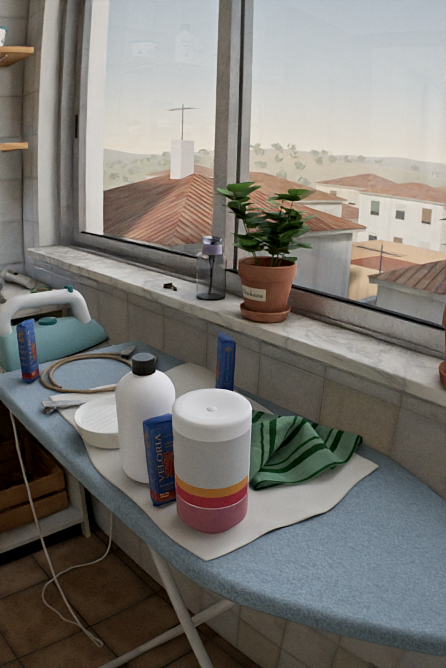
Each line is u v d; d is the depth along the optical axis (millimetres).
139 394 581
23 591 1405
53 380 904
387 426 785
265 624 1131
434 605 425
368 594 450
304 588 464
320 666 1008
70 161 1597
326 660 989
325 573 483
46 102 1501
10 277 1519
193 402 526
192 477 507
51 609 1350
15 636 1221
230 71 975
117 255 1480
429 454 732
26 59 1521
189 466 504
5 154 1601
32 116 1536
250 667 1190
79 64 1476
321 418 886
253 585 469
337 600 445
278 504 599
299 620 442
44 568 1521
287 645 1084
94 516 1762
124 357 1032
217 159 1057
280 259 950
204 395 539
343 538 537
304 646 1037
